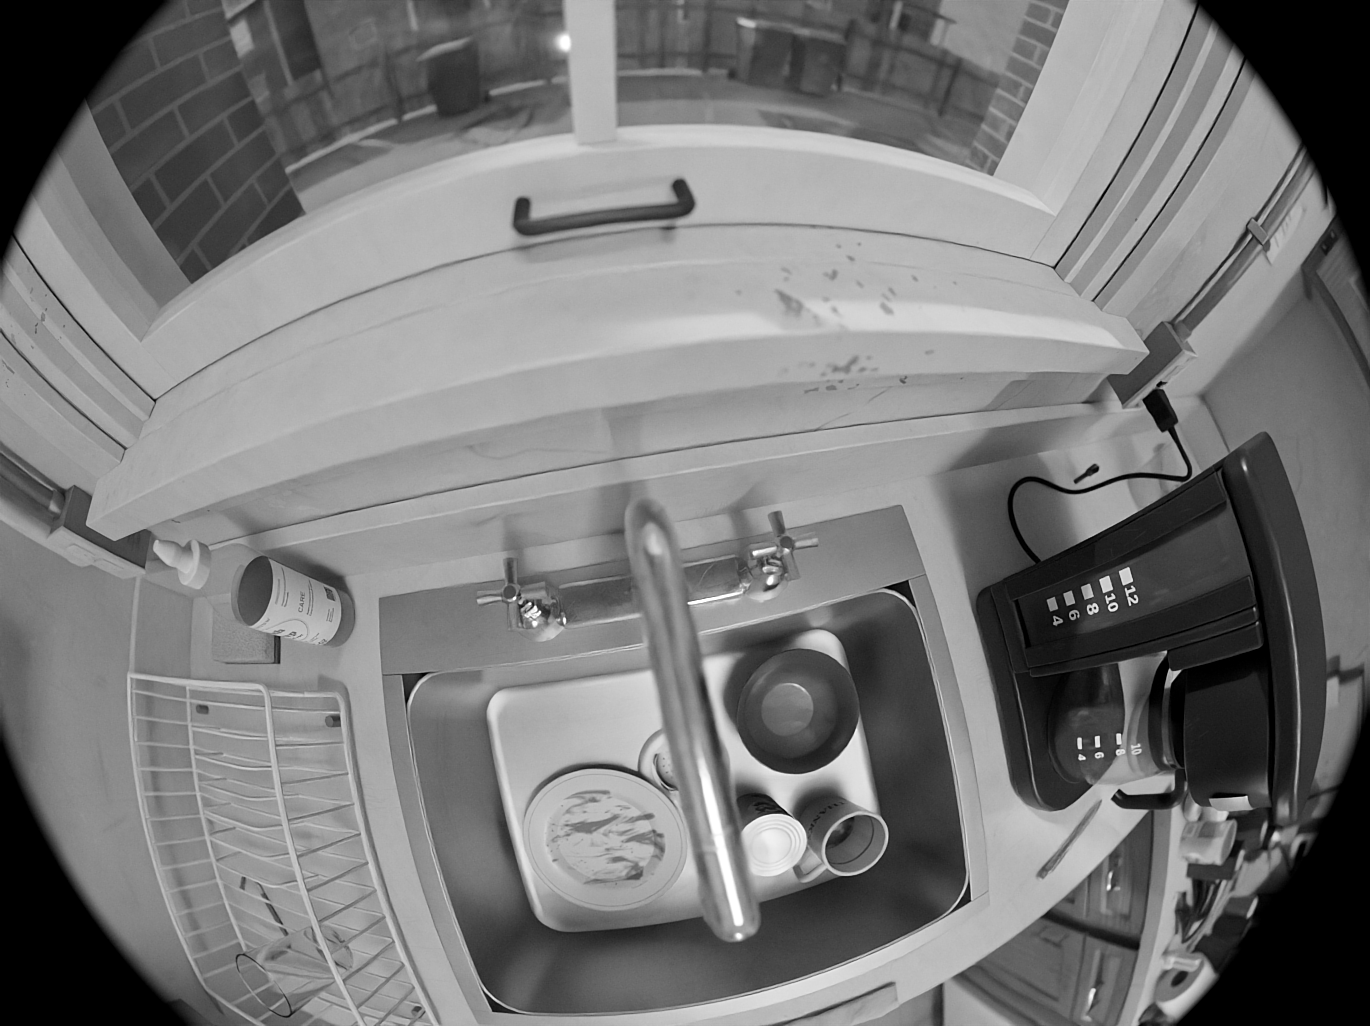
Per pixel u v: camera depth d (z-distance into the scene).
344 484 0.257
